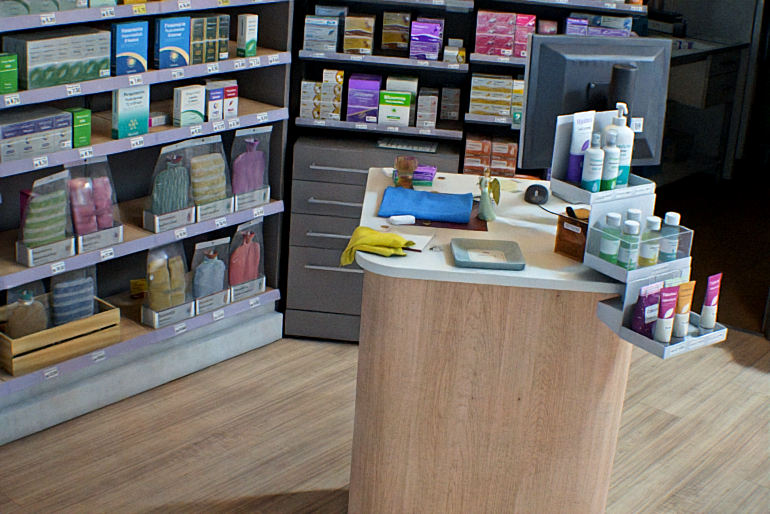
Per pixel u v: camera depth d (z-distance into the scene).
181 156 4.078
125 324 4.213
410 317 2.751
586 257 2.627
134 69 3.791
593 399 2.809
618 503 3.662
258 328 4.553
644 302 2.525
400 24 4.503
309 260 4.567
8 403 3.743
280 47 4.345
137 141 3.859
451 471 2.883
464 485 2.895
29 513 3.361
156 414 4.012
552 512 2.914
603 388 2.805
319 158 4.430
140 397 4.121
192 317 4.318
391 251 2.642
